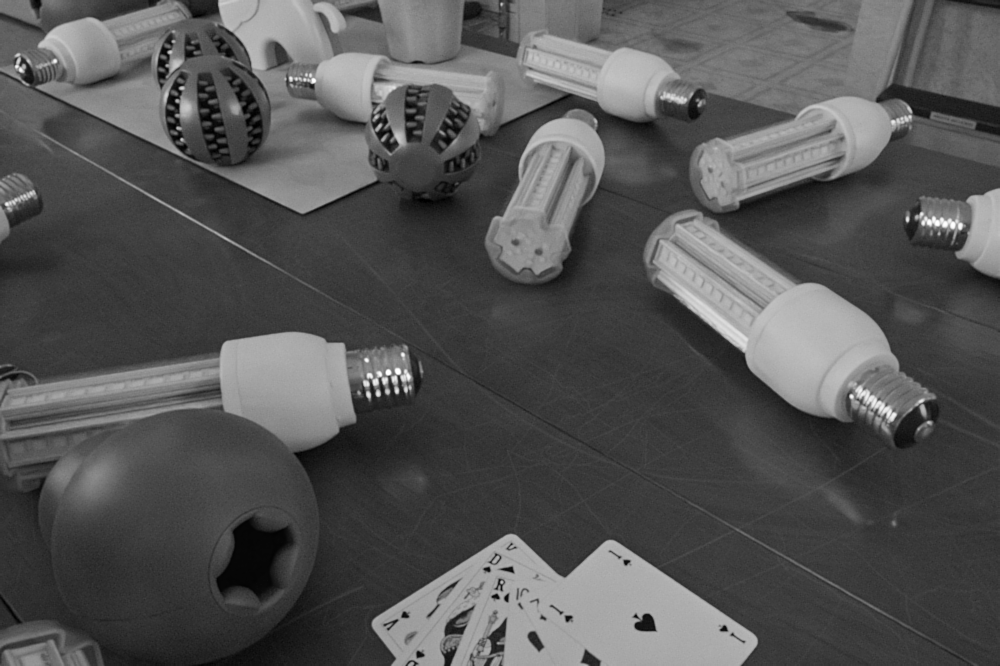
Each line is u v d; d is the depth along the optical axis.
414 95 0.507
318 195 0.531
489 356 0.397
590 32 3.239
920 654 0.268
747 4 3.645
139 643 0.233
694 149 0.583
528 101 0.656
